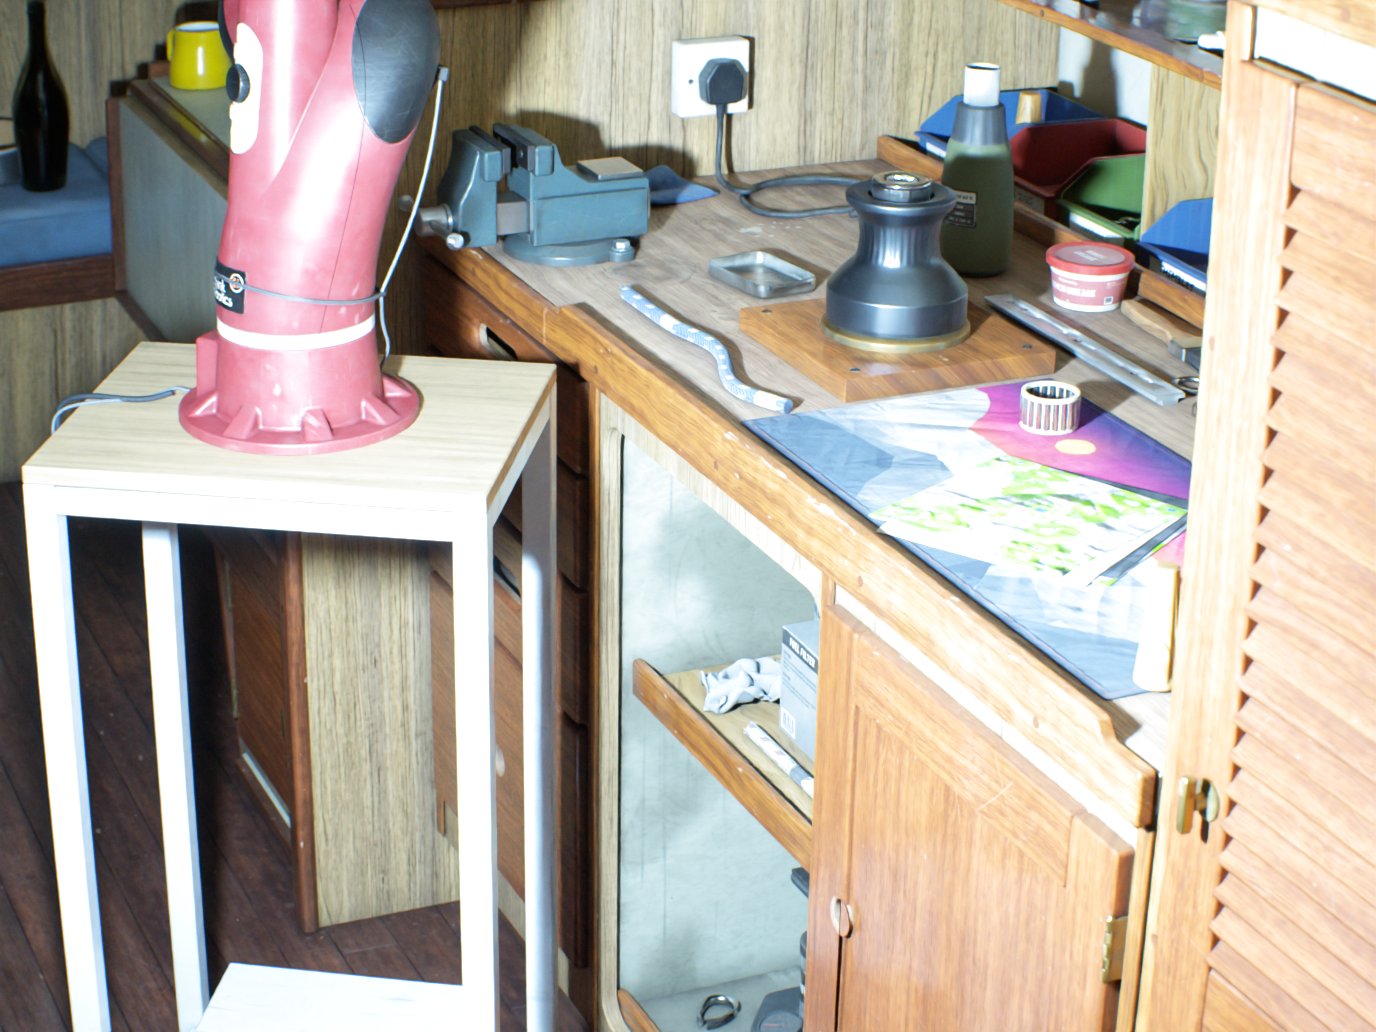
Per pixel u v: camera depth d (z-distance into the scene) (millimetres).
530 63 3057
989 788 2038
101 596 4225
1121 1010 1926
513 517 2904
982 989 2105
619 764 2845
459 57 3019
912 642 2111
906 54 3250
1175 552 2190
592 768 2828
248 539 3370
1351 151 1534
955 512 2247
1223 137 1665
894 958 2238
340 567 3181
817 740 2299
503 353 2915
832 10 3189
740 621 2844
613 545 2733
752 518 2396
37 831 3537
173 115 4074
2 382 4533
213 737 3799
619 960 2934
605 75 3100
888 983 2255
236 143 2301
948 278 2577
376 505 2269
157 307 4203
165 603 2669
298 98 2275
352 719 3258
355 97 2277
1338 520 1609
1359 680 1602
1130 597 2108
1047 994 2012
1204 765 1767
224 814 3596
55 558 2327
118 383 2490
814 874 2343
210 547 4410
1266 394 1648
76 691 2394
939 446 2396
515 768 3016
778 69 3187
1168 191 2872
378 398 2406
